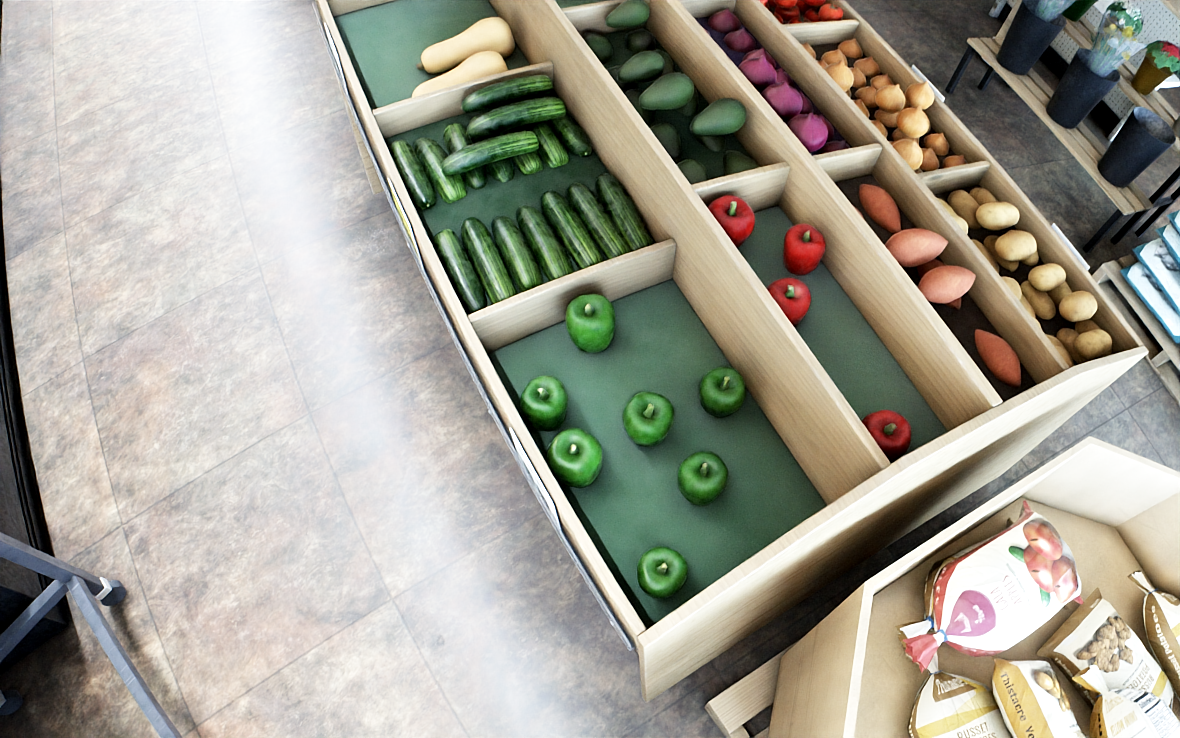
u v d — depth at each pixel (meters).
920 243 1.074
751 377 1.103
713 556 1.039
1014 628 1.159
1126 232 2.768
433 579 1.428
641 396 0.970
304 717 1.215
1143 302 2.592
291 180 1.450
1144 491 1.447
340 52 0.856
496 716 1.416
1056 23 2.336
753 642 1.724
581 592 1.577
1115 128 3.082
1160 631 1.459
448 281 0.865
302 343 1.393
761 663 1.717
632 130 0.960
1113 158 2.387
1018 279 1.447
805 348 0.948
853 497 0.914
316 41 1.562
